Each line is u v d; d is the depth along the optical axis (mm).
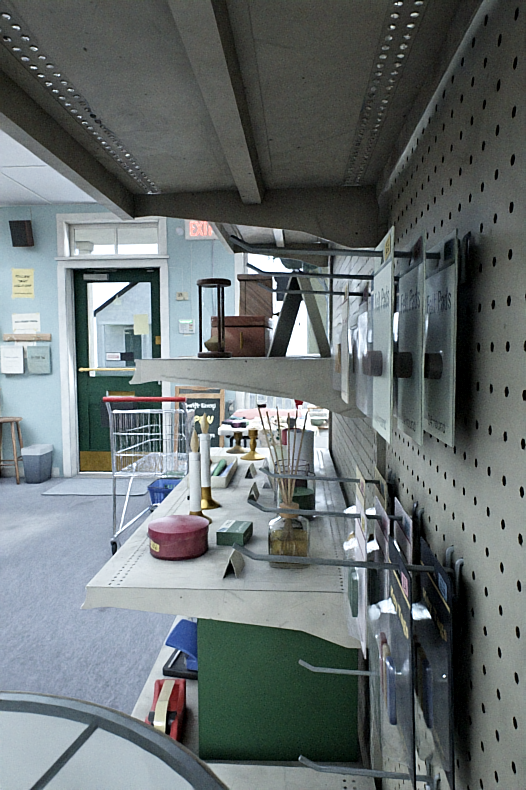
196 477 1106
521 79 294
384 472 756
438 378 385
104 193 643
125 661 2258
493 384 337
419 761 544
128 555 942
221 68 390
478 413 365
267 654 908
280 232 1660
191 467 1106
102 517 4231
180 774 152
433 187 486
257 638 906
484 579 354
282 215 746
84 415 5700
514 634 304
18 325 5520
